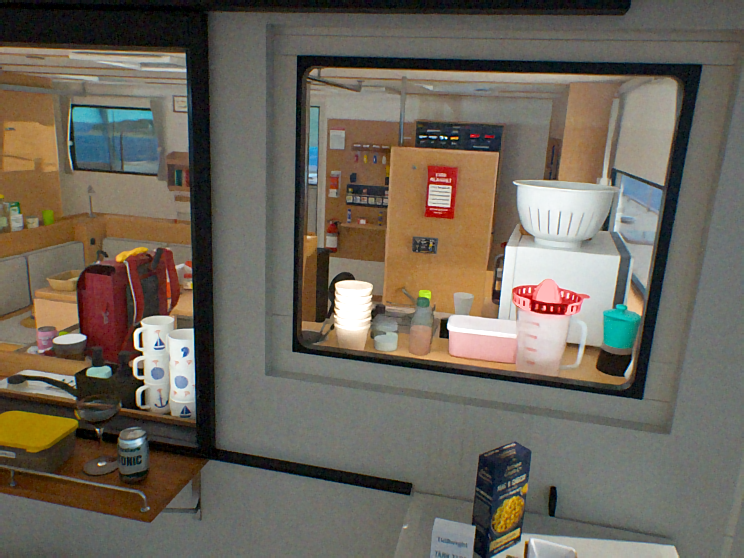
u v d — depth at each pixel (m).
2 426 1.430
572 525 1.305
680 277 1.201
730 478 1.230
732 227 1.121
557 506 1.332
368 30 1.228
